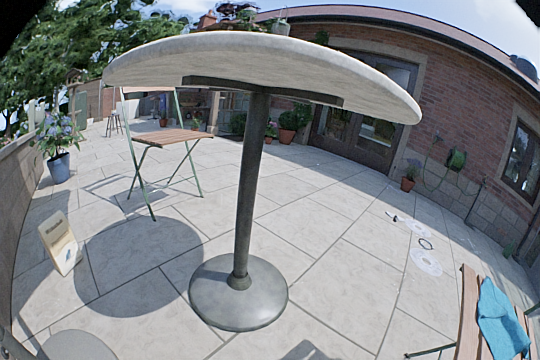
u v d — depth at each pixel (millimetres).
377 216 1627
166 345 520
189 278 773
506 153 1520
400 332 704
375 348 638
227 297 697
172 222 1054
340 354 611
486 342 188
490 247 1765
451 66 1557
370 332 699
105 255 735
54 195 993
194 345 551
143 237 902
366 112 457
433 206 2403
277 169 2126
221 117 3572
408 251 1257
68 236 565
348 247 1166
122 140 2596
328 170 2498
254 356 568
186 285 741
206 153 2258
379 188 2359
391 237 1369
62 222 528
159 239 919
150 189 1324
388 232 1424
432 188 2582
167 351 505
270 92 380
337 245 1163
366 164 3247
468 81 1494
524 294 996
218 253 930
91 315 488
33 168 925
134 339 494
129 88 762
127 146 2275
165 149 2249
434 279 1038
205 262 836
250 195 542
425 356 598
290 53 121
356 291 881
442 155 2294
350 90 212
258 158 491
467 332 212
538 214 1261
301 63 136
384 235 1372
